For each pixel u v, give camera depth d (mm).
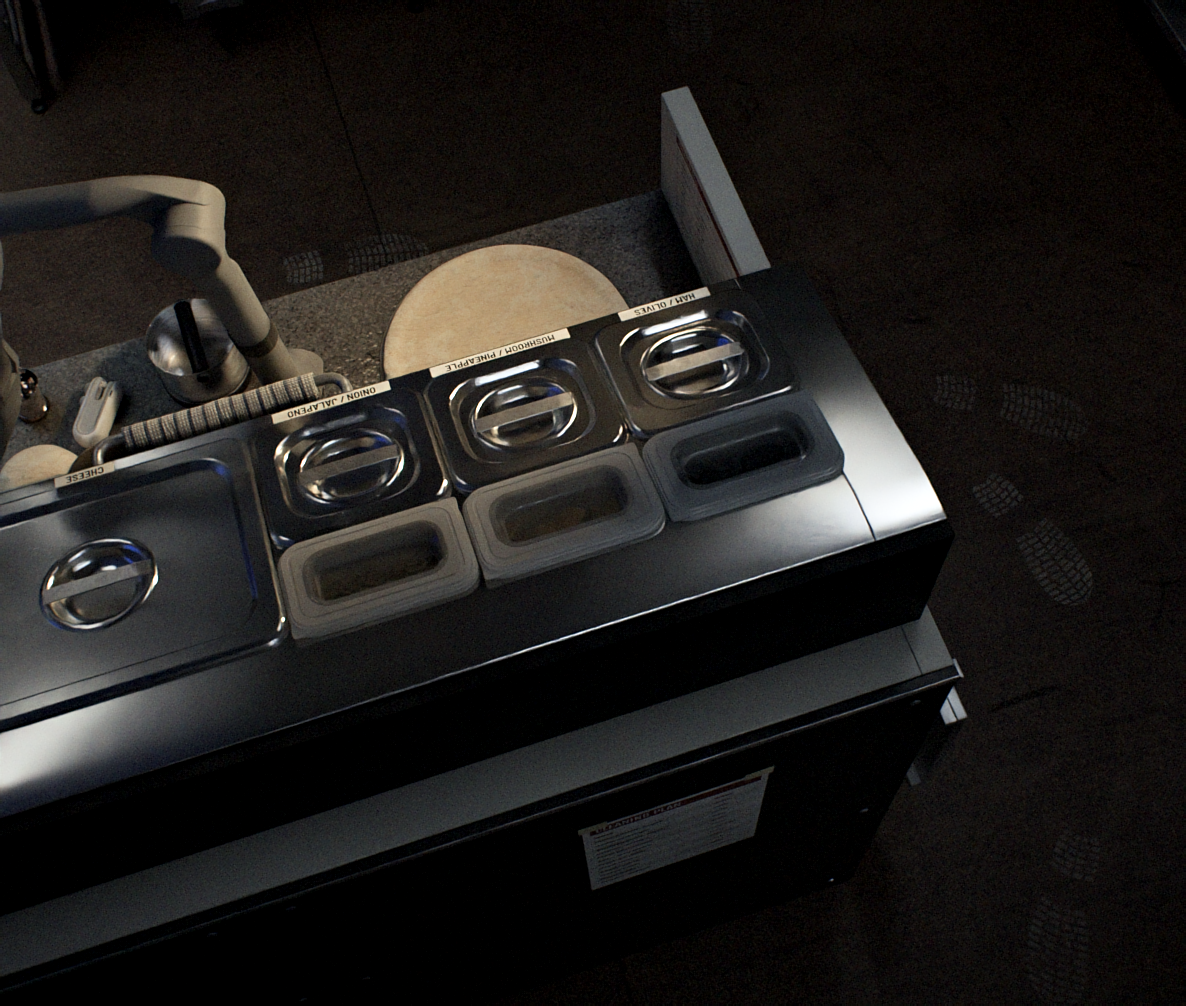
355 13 3390
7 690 1382
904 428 2899
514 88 3284
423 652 1368
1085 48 3282
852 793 1892
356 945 1762
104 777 1327
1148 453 2860
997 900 2517
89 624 1416
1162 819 2565
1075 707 2654
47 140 3263
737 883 2165
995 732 2639
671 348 1572
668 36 3333
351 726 1345
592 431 1493
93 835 1375
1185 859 2536
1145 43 3282
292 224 3148
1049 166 3151
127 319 3061
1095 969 2465
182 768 1334
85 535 1488
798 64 3288
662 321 1578
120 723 1348
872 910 2516
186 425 1586
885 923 2506
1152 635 2706
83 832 1361
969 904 2515
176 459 1528
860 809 1991
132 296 3084
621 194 3155
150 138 3257
